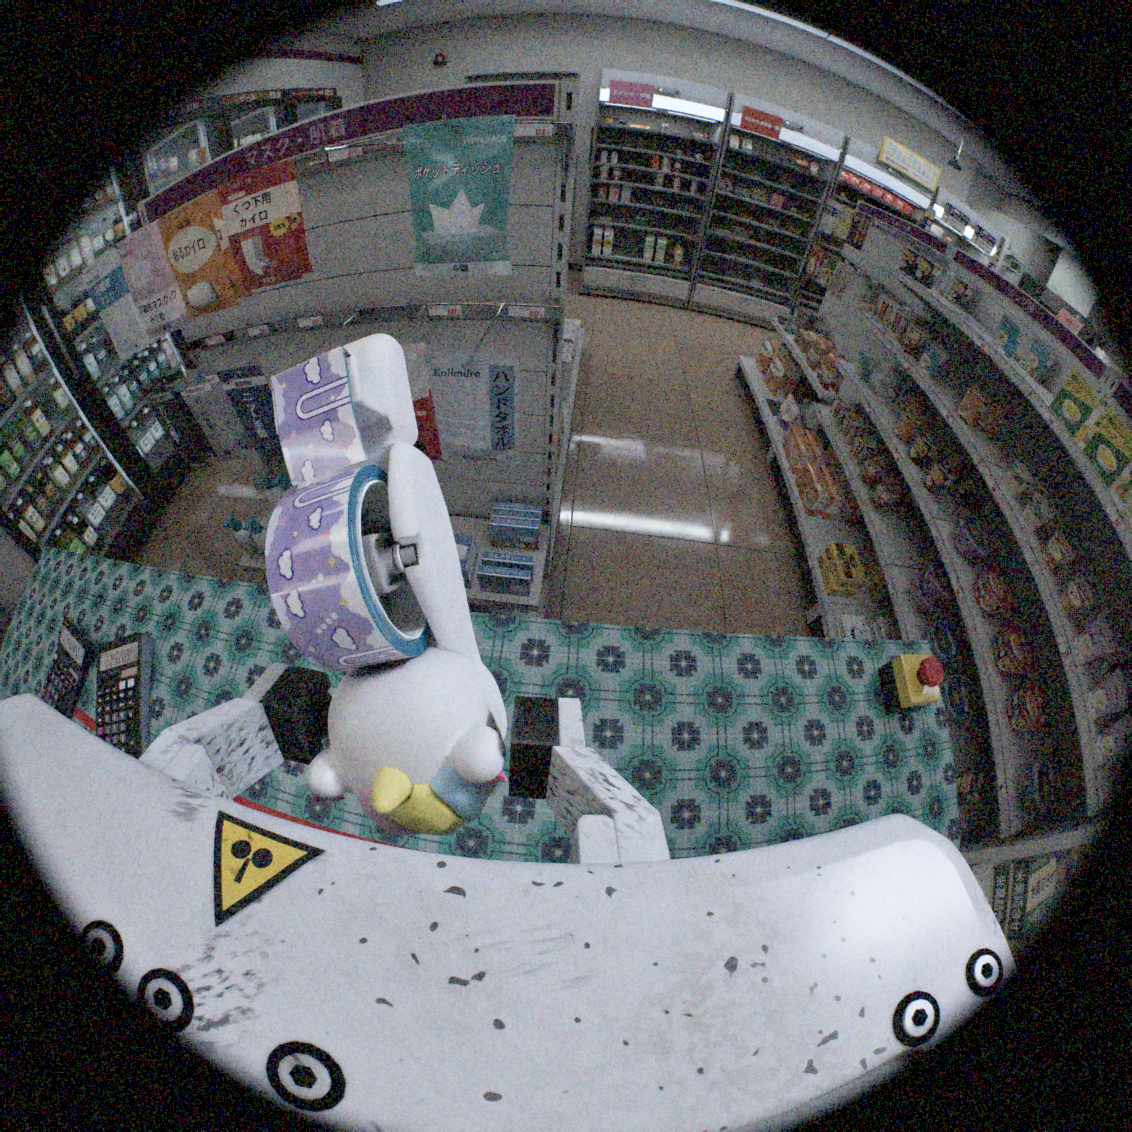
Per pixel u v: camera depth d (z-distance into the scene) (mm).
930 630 908
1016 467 580
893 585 1067
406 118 328
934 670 381
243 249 324
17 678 315
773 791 384
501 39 1420
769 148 1911
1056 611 449
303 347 678
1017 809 444
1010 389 720
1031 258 1683
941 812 346
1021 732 544
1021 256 1367
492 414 570
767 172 2106
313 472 78
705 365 2465
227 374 503
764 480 1881
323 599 65
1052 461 593
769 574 1578
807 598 1498
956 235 1832
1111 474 295
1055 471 585
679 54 1439
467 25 1260
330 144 342
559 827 364
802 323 1930
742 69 1432
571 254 3293
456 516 1103
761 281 2716
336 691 82
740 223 2577
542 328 649
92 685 362
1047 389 564
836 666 468
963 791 648
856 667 467
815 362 1647
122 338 388
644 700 441
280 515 68
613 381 2252
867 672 463
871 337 1468
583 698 440
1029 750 515
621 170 2144
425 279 573
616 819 59
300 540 65
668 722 428
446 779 74
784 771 396
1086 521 480
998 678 627
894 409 1213
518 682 446
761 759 405
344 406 74
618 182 2208
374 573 77
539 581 1009
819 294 2672
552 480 969
